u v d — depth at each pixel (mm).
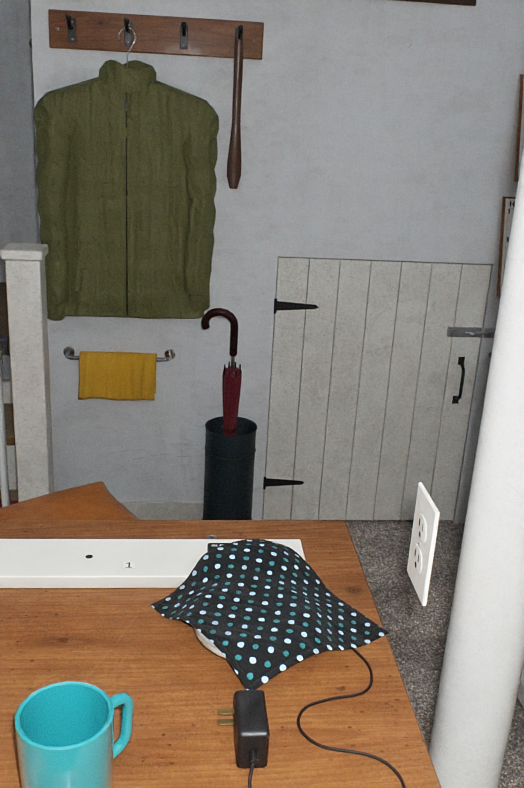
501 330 817
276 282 2641
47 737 739
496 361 829
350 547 1157
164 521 1196
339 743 810
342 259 2628
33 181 3411
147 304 2508
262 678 862
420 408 2832
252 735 757
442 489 2952
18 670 883
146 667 899
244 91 2418
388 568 2698
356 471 2896
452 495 2964
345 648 933
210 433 2620
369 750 803
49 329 2618
